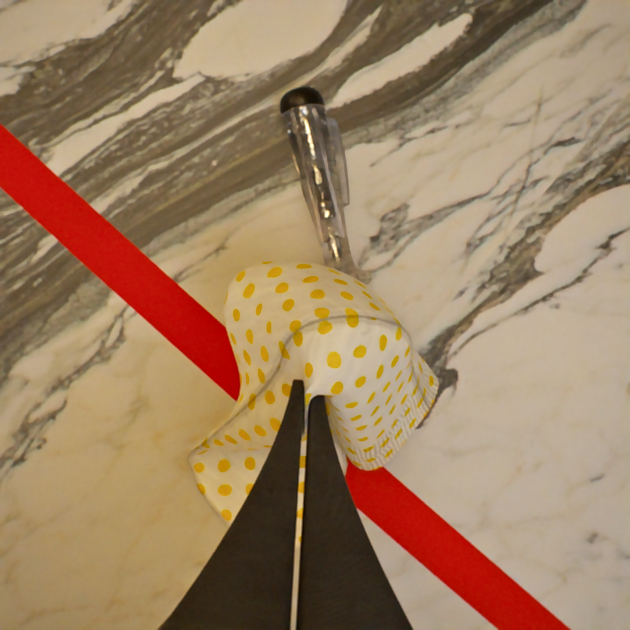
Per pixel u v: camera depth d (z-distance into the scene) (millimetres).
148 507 431
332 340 331
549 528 432
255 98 447
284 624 265
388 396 372
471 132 447
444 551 430
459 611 428
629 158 447
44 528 430
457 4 452
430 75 449
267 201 443
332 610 270
